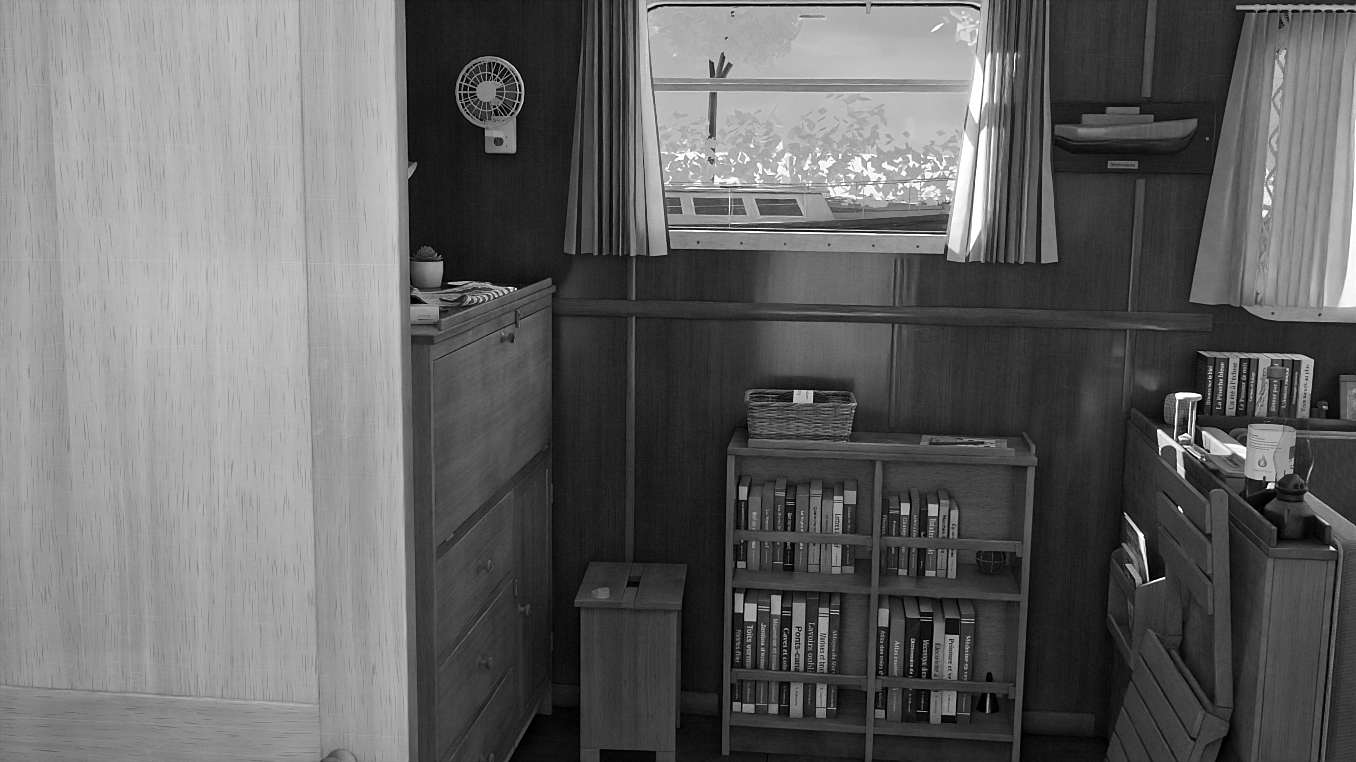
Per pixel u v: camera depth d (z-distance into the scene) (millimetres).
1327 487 3372
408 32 3696
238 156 1096
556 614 3896
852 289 3660
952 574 3589
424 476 2669
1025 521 3437
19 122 1113
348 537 1130
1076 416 3642
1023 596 3466
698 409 3758
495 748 3238
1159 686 2838
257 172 1096
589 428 3803
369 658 1144
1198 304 3562
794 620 3576
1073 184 3553
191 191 1105
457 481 2845
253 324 1116
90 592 1169
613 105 3591
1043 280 3598
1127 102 3507
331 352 1108
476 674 3044
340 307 1101
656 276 3717
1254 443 2568
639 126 3640
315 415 1117
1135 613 3095
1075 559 3699
